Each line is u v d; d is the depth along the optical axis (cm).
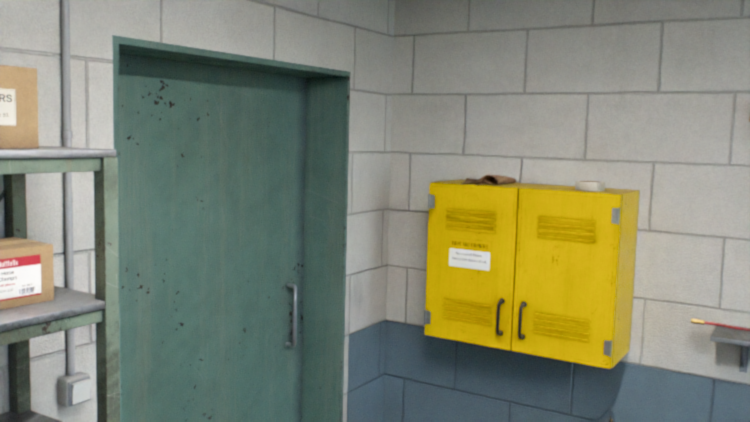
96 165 152.5
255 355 289.9
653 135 265.0
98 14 191.1
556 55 281.3
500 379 303.4
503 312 270.3
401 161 320.5
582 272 253.8
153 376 245.8
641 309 271.7
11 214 171.4
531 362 295.8
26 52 175.0
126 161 229.7
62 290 165.2
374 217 315.7
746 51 247.4
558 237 256.6
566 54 279.3
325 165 299.1
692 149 258.5
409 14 313.2
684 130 259.4
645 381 272.8
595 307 252.3
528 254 263.5
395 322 328.1
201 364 264.7
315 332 308.1
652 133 265.1
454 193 277.1
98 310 155.7
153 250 241.7
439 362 317.9
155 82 237.1
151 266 241.5
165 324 248.6
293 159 301.0
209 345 267.4
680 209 262.0
